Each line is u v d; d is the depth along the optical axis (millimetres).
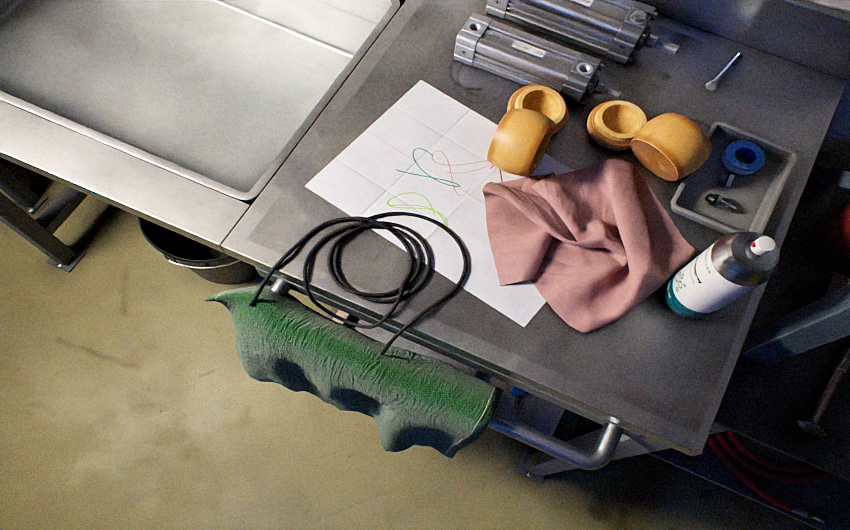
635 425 802
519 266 859
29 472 1565
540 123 851
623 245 867
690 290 791
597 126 933
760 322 987
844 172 978
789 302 1002
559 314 843
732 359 839
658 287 848
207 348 1694
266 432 1624
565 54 941
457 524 1567
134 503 1550
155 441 1604
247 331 907
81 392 1638
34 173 1855
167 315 1722
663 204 918
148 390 1648
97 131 918
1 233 1784
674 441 797
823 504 1445
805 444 923
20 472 1564
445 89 972
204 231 868
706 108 982
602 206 910
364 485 1589
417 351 1515
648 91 989
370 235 878
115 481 1566
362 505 1572
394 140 934
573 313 843
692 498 1617
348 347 866
